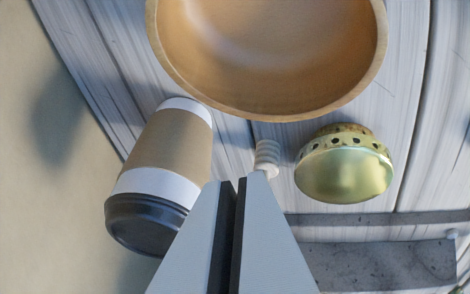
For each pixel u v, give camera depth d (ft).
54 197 0.904
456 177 0.997
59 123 0.929
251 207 0.210
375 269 1.202
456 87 0.744
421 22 0.641
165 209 0.703
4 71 0.720
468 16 0.586
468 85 0.729
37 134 0.845
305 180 0.928
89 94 0.960
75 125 0.997
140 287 1.340
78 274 0.983
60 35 0.807
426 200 1.113
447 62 0.698
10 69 0.739
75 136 0.997
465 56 0.670
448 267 1.121
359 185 0.904
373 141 0.826
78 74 0.906
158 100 0.944
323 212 1.254
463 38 0.636
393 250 1.227
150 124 0.859
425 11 0.618
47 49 0.865
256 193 0.217
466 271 1.566
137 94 0.937
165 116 0.857
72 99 0.981
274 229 0.191
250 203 0.213
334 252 1.280
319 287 1.213
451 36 0.643
